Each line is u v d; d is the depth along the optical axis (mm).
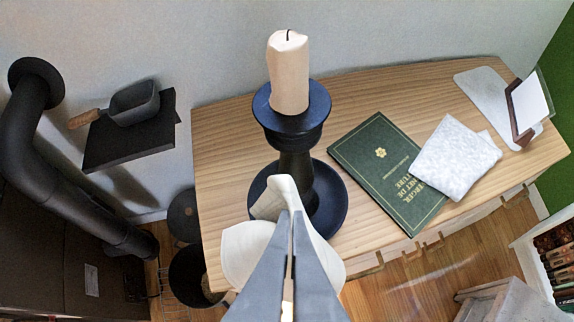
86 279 516
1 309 313
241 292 82
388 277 853
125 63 437
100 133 473
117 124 481
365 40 551
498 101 542
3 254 286
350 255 395
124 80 467
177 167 764
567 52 586
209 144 514
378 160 461
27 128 315
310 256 107
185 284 735
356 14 487
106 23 355
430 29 551
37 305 325
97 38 369
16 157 288
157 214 953
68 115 475
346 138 488
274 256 105
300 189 351
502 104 537
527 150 469
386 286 837
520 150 470
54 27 311
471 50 637
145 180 772
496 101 542
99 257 609
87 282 516
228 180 472
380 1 467
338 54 571
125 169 699
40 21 288
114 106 467
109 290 597
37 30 297
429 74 594
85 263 536
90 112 436
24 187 311
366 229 415
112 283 625
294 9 452
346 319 72
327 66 594
